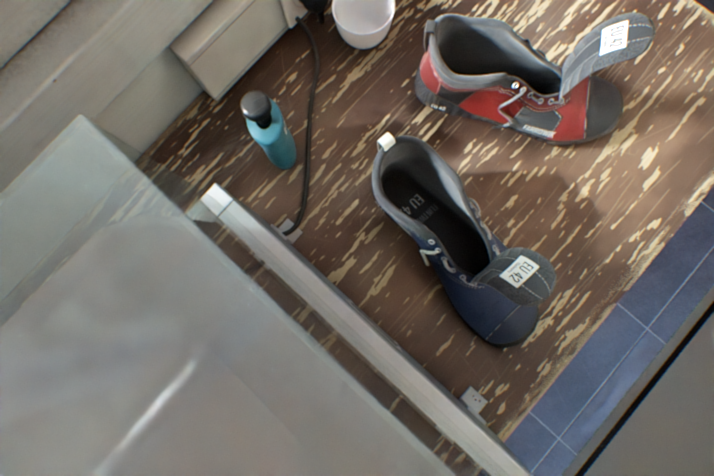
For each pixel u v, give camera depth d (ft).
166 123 1.829
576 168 1.719
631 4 1.812
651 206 1.683
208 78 1.658
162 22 1.390
